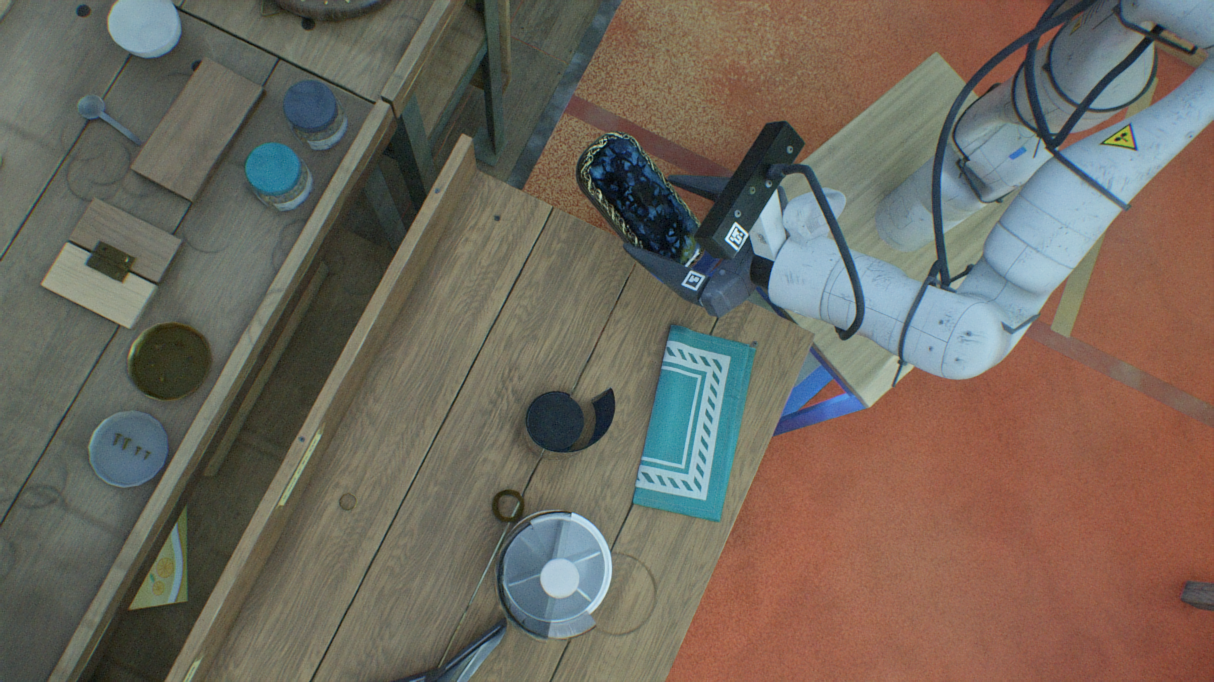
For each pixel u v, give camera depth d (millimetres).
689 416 1169
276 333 1108
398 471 1124
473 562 1114
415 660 1088
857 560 1916
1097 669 1926
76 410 1051
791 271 807
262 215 1111
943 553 1937
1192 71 2201
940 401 1994
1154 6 628
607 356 1174
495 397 1151
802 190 1317
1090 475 1999
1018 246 698
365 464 1122
